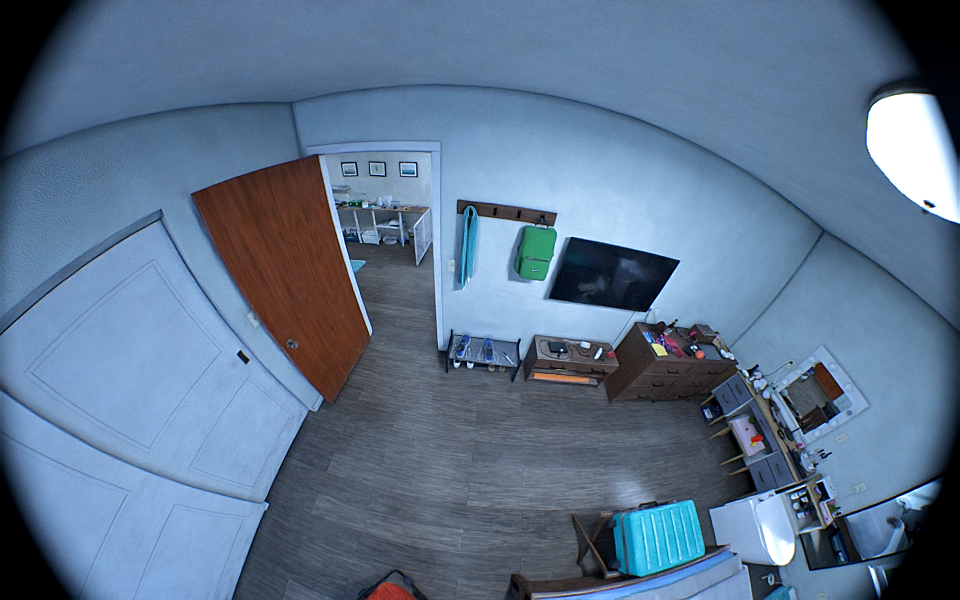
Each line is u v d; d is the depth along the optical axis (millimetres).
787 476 759
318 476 1388
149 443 437
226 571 540
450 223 1550
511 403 2120
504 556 1122
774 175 643
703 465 1515
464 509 1377
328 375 1805
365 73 709
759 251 1255
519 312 2045
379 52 501
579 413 2060
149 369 509
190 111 465
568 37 344
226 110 636
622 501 1389
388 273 3691
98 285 284
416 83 951
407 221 4459
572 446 1799
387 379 2197
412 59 590
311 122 1116
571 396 2210
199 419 753
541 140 1138
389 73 745
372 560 1008
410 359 2421
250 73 410
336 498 1294
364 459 1574
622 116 967
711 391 2212
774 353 1433
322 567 884
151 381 512
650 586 599
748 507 804
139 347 469
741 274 1435
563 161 1197
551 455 1737
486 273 1801
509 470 1631
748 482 1240
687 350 1654
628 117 963
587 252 1457
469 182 1350
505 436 1860
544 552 1137
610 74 495
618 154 1111
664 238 1397
